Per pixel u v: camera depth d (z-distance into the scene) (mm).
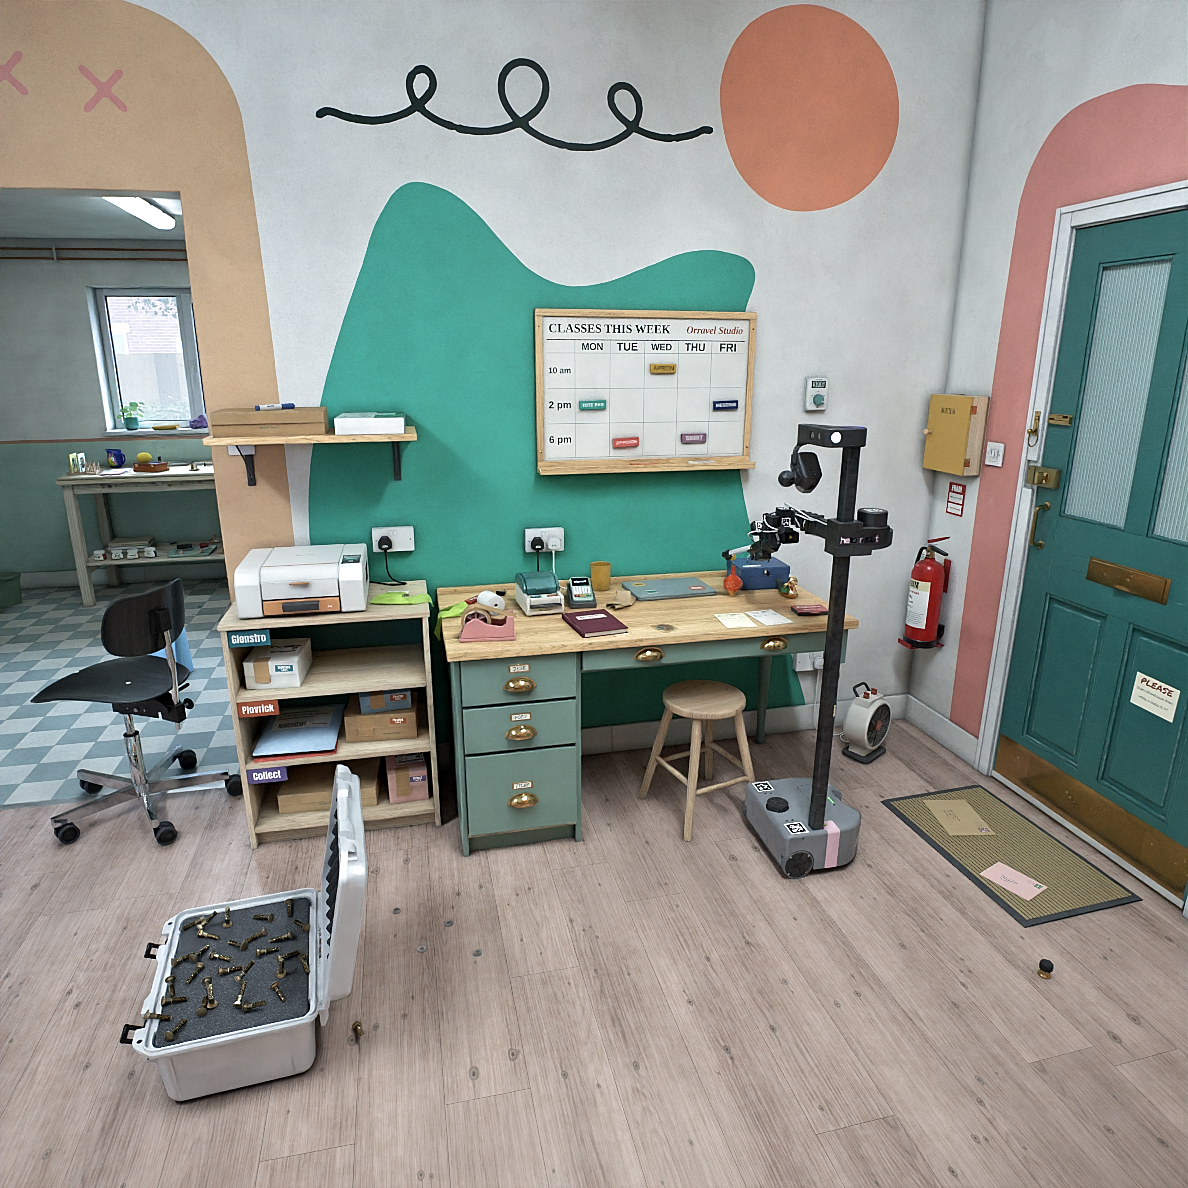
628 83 2626
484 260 2678
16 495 5492
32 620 4967
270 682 2542
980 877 2475
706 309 2899
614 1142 1634
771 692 3423
